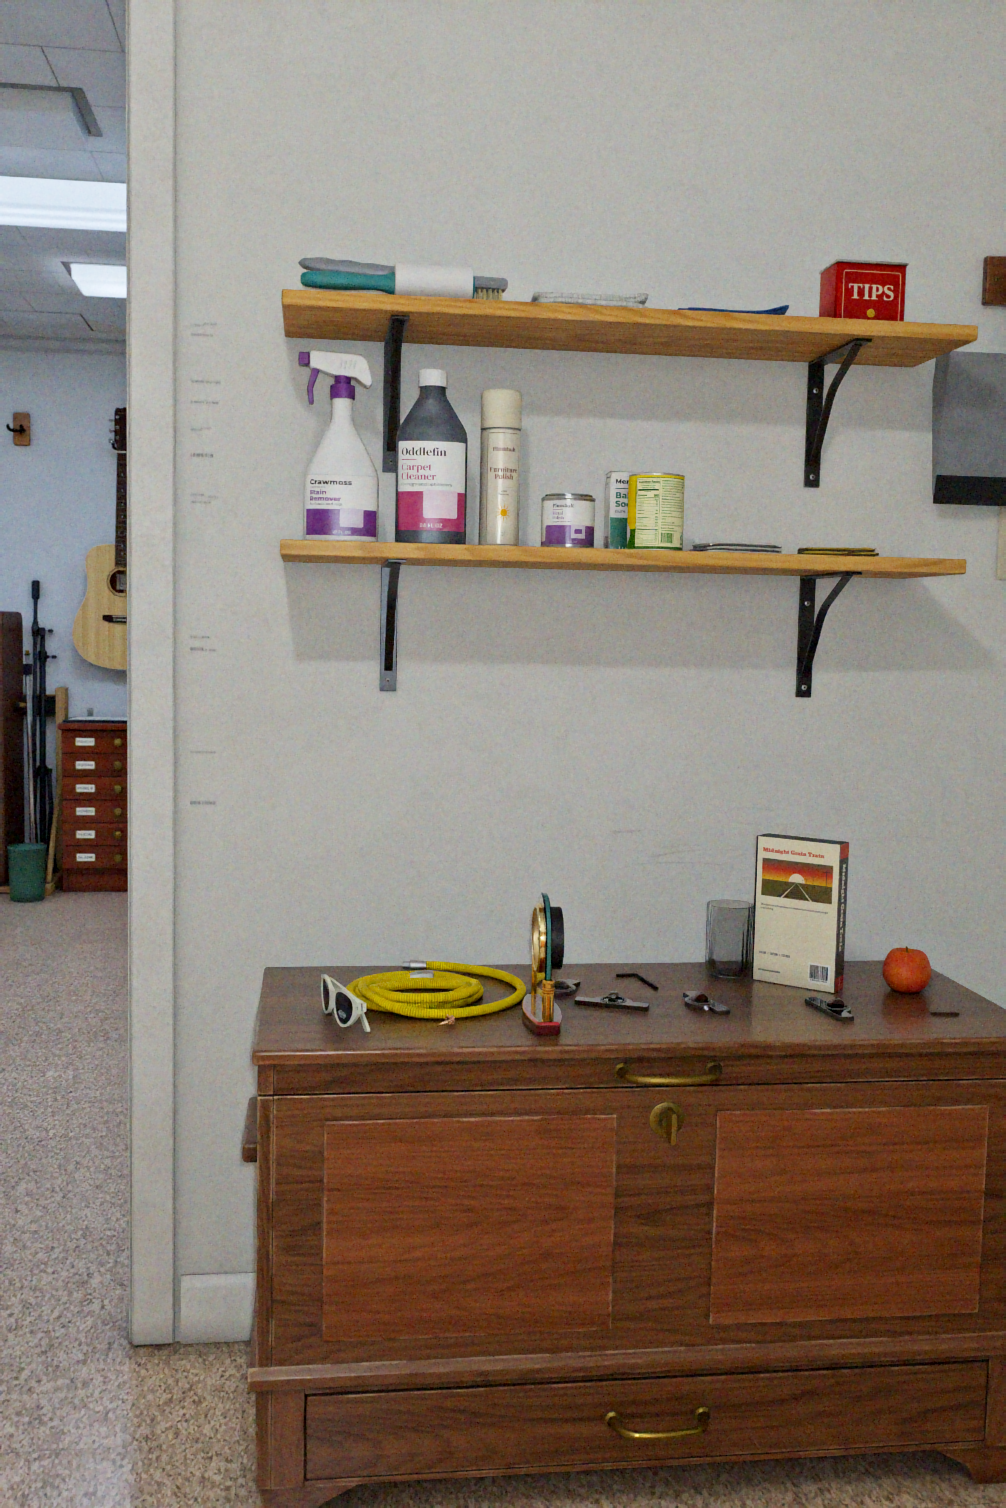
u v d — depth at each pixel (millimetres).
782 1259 1721
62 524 5808
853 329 1894
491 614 2074
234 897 2062
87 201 3659
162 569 1993
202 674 2027
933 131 2097
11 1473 1773
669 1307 1711
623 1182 1689
